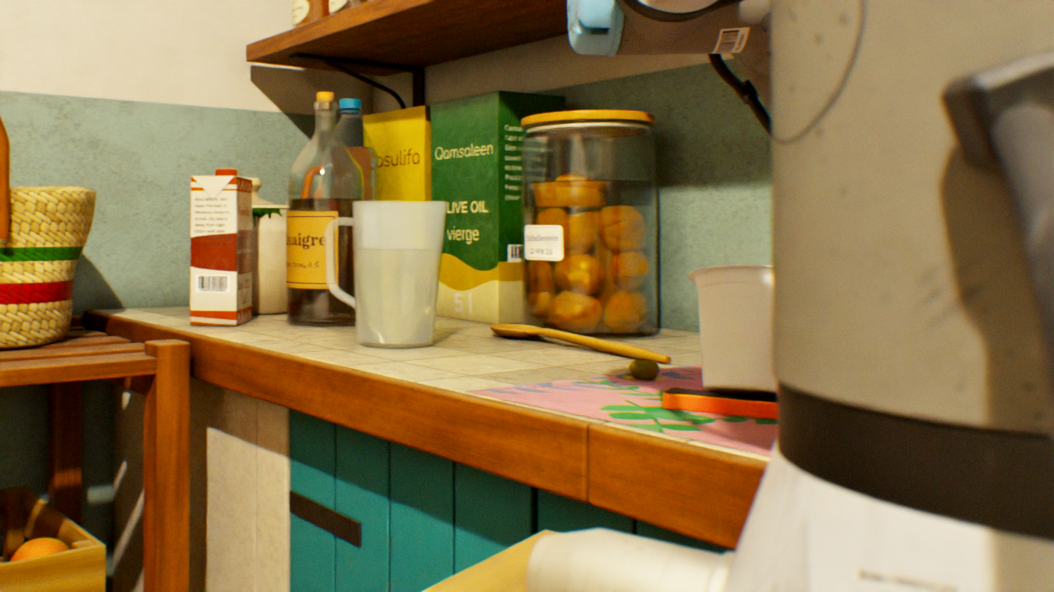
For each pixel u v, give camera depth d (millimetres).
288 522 992
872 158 136
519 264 1222
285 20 1613
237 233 1184
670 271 1163
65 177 1406
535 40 1349
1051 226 85
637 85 1208
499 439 652
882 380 135
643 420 596
